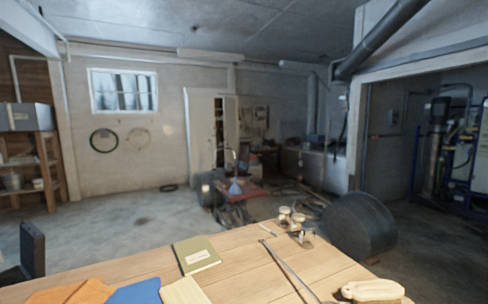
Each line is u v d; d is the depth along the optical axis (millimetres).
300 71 5343
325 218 2250
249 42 3776
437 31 1958
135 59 3826
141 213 3148
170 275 746
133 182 4183
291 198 3618
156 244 2342
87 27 3052
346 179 3021
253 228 1058
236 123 4402
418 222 2706
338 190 3328
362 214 1879
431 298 1573
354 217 1883
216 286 692
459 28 1820
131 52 3749
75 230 2687
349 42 3882
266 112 5209
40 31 2848
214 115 4178
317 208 2979
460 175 2909
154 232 2598
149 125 4160
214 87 4599
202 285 698
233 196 2114
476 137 2593
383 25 1820
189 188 4273
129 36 3402
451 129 3087
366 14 2569
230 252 869
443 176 3212
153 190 4196
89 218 3018
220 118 4312
